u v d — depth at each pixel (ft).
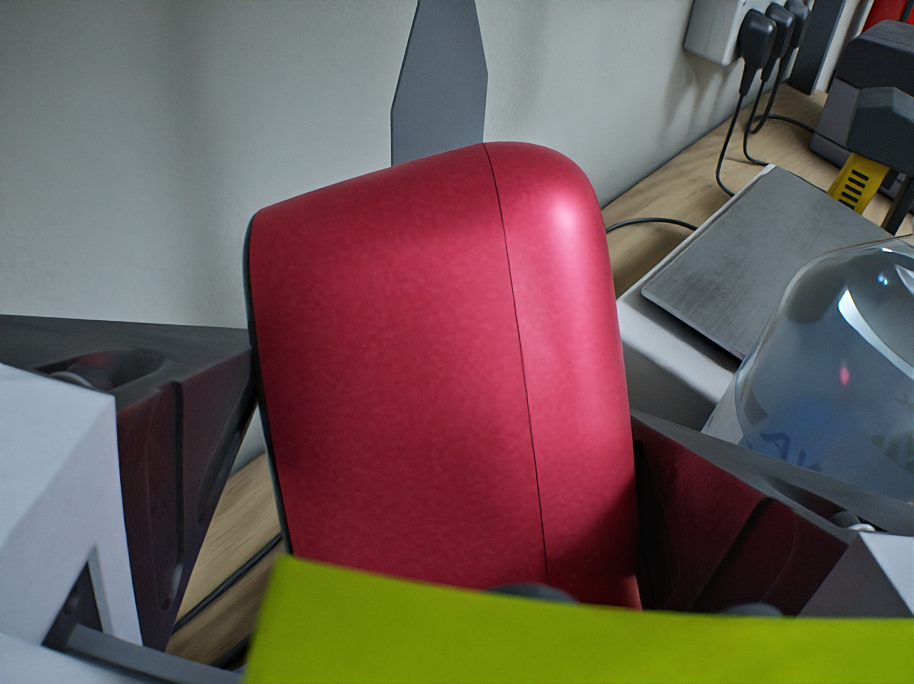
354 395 0.262
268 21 0.693
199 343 0.251
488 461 0.263
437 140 0.635
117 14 0.542
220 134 0.742
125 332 0.233
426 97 0.586
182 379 0.182
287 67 0.758
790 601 0.167
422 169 0.280
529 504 0.264
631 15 1.322
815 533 0.166
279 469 0.273
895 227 1.510
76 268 0.680
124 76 0.593
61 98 0.548
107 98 0.593
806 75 2.573
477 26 0.579
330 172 0.932
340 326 0.262
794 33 1.755
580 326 0.265
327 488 0.265
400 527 0.264
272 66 0.740
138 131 0.648
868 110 1.337
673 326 1.031
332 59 0.805
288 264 0.266
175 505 0.202
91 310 0.730
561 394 0.263
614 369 0.273
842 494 0.222
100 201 0.659
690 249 1.114
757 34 1.497
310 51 0.770
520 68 1.135
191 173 0.742
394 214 0.266
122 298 0.761
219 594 0.966
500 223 0.261
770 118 2.357
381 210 0.268
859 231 1.222
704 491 0.240
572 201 0.269
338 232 0.266
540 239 0.262
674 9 1.465
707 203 1.845
